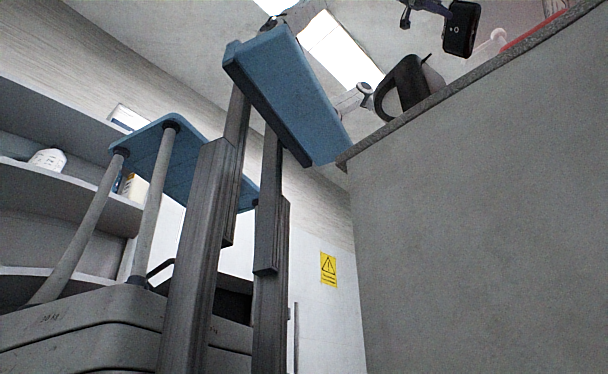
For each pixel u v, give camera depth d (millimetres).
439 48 2328
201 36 2100
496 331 407
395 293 523
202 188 789
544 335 369
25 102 1348
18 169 1170
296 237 2710
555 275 386
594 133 415
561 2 887
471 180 513
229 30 2090
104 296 609
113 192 1470
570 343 348
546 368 354
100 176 1649
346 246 3247
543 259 403
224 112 2628
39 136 1484
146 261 677
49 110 1371
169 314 632
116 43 2051
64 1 1943
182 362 565
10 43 1668
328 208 3266
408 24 923
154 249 1745
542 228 417
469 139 545
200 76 2359
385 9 2063
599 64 446
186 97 2360
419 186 575
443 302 467
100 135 1489
